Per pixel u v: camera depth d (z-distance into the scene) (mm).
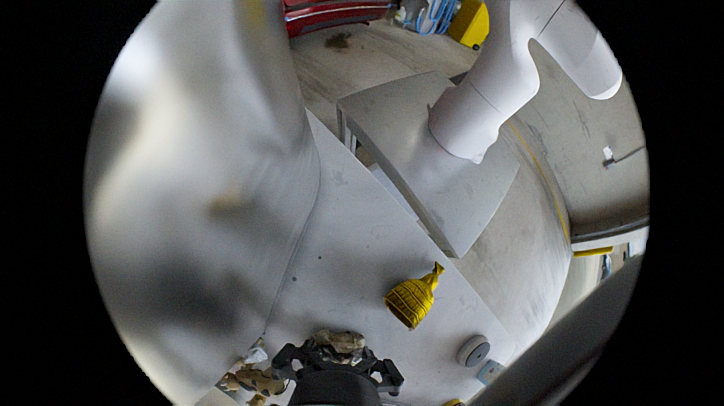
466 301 209
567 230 1280
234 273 60
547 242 1129
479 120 212
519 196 1198
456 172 295
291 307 181
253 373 98
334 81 1250
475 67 162
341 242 216
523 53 80
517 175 1268
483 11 1157
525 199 1207
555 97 861
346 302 194
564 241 1206
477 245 1008
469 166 304
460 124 245
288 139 79
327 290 196
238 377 76
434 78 379
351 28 1702
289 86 66
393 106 319
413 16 1660
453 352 178
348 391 52
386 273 212
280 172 81
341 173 242
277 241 109
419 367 167
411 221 235
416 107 328
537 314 863
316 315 183
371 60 1416
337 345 153
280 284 147
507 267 988
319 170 178
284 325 170
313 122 260
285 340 162
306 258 204
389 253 220
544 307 891
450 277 219
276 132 65
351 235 220
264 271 99
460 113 231
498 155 332
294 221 132
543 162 1489
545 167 1471
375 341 180
